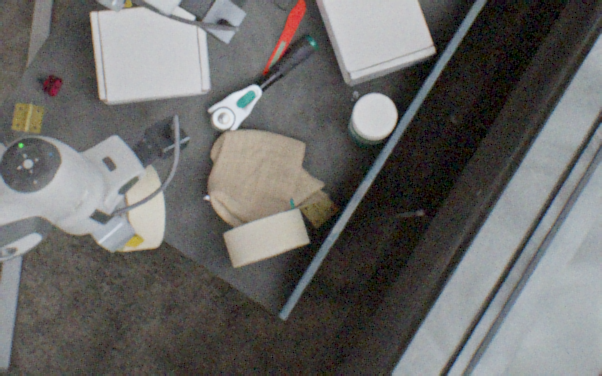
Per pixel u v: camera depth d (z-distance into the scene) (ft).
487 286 6.531
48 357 10.653
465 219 7.570
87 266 10.747
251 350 10.654
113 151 6.586
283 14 8.012
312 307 10.697
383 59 7.706
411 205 10.393
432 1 8.018
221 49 7.985
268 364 10.639
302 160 7.809
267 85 7.877
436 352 6.490
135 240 7.030
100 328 10.682
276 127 7.922
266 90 7.952
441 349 6.492
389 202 10.804
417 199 10.385
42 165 6.110
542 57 9.555
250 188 7.788
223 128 7.822
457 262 6.666
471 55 10.960
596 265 6.737
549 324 6.699
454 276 6.538
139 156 6.664
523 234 6.563
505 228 6.567
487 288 6.529
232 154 7.806
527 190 6.591
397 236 10.345
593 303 6.712
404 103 7.938
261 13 8.013
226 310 10.696
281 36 7.981
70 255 10.759
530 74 9.689
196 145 7.910
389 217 10.789
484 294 6.526
